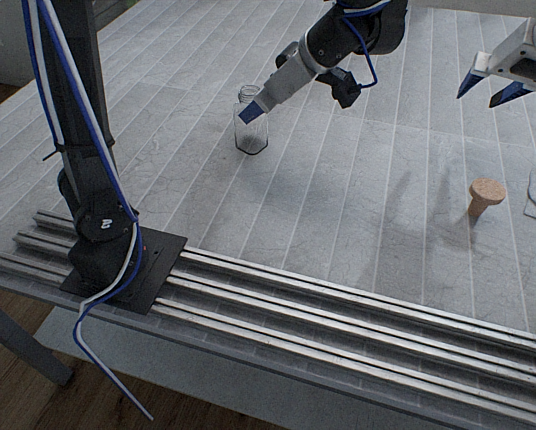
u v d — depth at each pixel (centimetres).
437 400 42.4
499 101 63.7
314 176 66.9
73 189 39.3
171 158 70.1
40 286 52.5
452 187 65.0
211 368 100.1
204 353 102.7
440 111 79.8
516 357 45.9
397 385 43.0
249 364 51.6
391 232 58.6
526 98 83.0
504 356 46.0
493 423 41.2
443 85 86.6
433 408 42.2
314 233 58.5
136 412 114.7
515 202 62.7
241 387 96.9
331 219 60.3
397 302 48.5
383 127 76.2
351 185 65.4
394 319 49.0
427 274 53.6
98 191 37.1
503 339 45.3
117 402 116.6
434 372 44.8
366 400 48.5
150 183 65.8
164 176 67.0
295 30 105.7
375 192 64.2
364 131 75.4
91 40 29.6
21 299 139.8
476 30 105.4
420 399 42.8
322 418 92.2
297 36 103.2
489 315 49.5
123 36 103.5
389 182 65.8
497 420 41.4
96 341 105.0
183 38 102.6
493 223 59.7
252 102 57.5
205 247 56.8
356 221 60.1
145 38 102.6
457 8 133.4
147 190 64.7
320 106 81.1
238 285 52.5
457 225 59.5
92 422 113.0
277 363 45.5
